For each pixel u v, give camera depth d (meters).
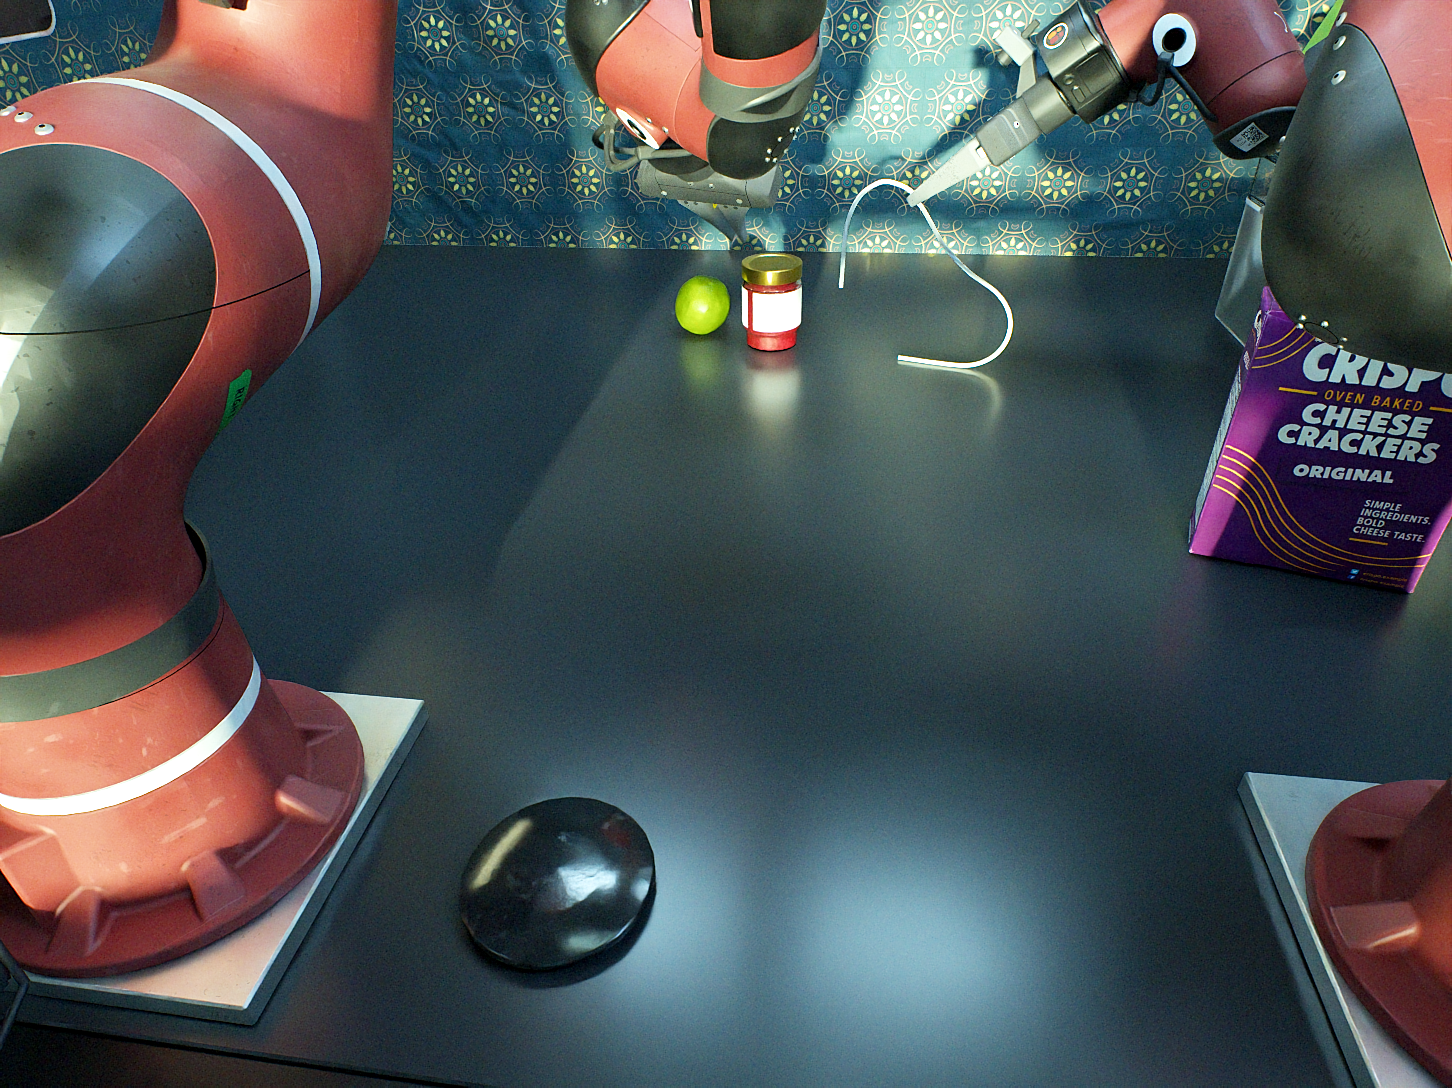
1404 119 0.368
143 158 0.336
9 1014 0.434
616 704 0.632
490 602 0.731
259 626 0.713
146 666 0.419
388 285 1.385
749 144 0.601
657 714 0.623
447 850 0.536
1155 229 1.376
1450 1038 0.406
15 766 0.418
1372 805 0.511
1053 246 1.412
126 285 0.323
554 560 0.776
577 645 0.685
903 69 1.303
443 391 1.064
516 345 1.174
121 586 0.387
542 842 0.522
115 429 0.340
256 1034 0.450
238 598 0.744
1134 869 0.513
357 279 0.497
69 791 0.433
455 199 1.504
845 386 1.046
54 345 0.313
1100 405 0.989
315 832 0.515
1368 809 0.509
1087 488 0.849
